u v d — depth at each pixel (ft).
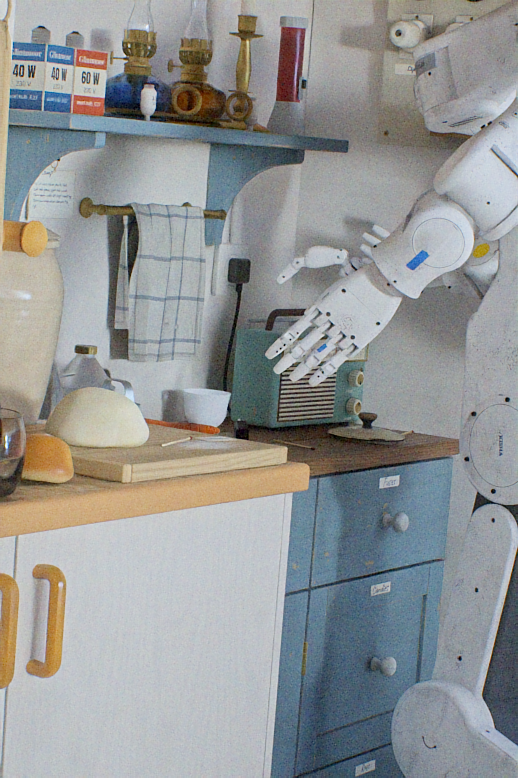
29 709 7.458
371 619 11.060
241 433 10.187
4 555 7.242
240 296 11.572
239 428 10.188
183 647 8.200
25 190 9.944
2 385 8.805
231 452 8.357
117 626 7.829
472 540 9.699
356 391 11.748
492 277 10.773
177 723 8.230
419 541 11.332
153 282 10.737
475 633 9.696
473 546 9.695
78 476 7.886
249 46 10.904
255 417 11.246
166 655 8.112
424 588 11.444
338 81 11.943
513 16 8.658
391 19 11.661
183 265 10.978
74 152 10.420
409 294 8.217
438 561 11.542
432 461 11.345
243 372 11.283
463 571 9.740
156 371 11.198
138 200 10.894
